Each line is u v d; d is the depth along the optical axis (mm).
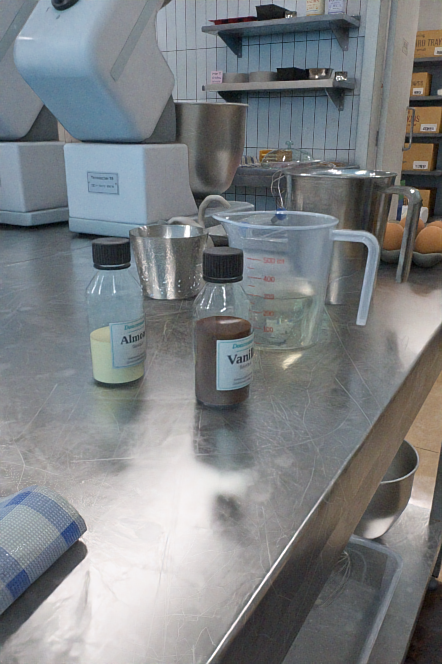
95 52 818
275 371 468
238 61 3599
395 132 3778
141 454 347
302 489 314
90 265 833
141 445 357
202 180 1147
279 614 271
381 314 616
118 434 370
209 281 381
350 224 611
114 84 860
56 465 335
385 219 633
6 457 343
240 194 3867
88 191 1016
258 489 314
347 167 3219
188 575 253
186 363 483
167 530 281
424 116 5743
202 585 247
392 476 1291
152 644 218
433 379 658
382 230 635
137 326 429
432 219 6022
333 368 475
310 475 327
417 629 1258
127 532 279
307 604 343
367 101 3272
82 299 665
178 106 1075
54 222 1171
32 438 364
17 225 1180
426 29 5929
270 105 3579
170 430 375
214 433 371
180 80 3841
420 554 1196
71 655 214
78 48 813
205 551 267
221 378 392
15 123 1072
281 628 304
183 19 3701
